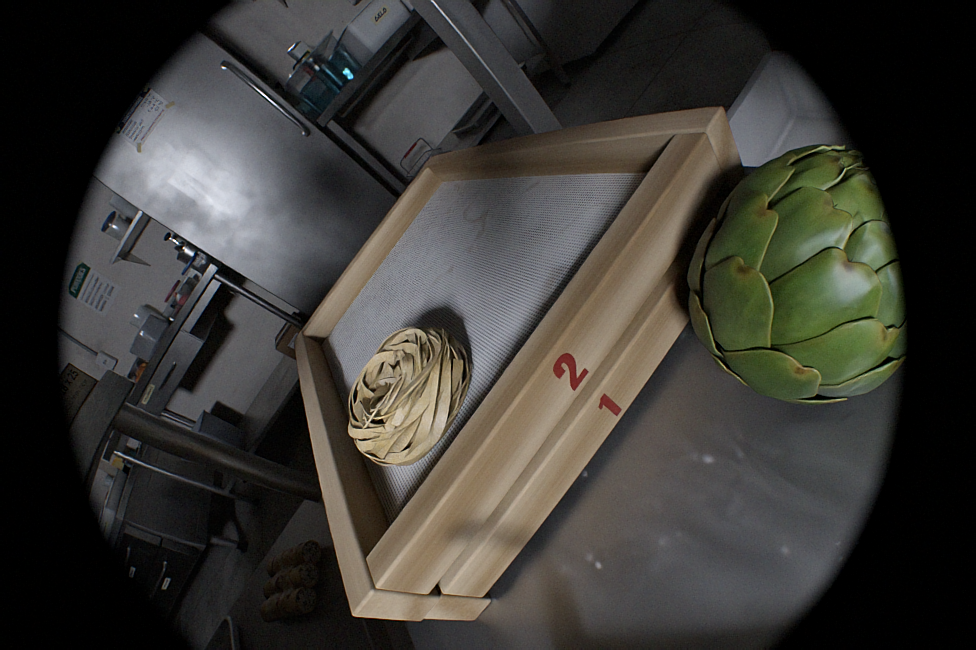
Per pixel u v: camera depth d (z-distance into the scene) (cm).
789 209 10.3
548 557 20.2
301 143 144.4
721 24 137.2
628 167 22.5
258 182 141.8
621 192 22.5
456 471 16.1
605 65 189.9
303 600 42.6
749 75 111.1
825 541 12.4
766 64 59.4
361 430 21.4
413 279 37.4
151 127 115.2
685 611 14.6
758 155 65.3
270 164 141.6
